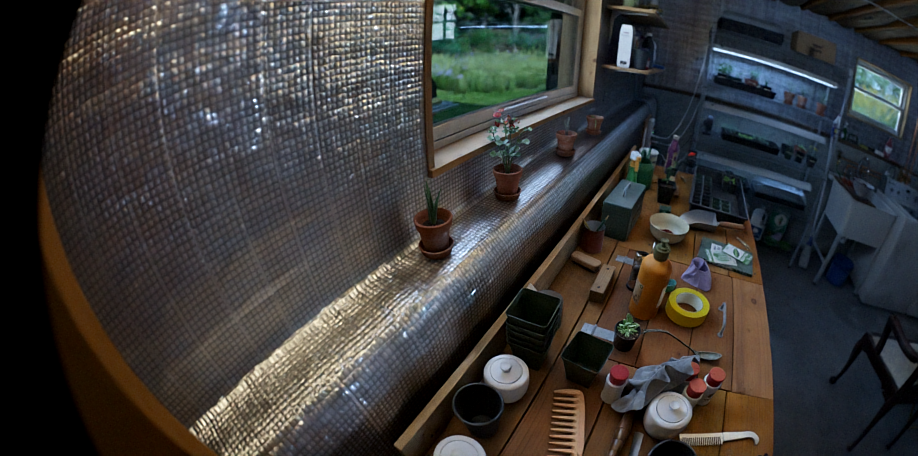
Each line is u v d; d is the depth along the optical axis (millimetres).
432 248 605
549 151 1204
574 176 1095
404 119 544
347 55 387
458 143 794
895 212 1747
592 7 1327
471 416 551
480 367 624
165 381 151
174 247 193
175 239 194
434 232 579
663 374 555
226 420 221
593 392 639
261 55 257
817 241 2708
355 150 461
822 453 1001
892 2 879
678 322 819
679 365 604
